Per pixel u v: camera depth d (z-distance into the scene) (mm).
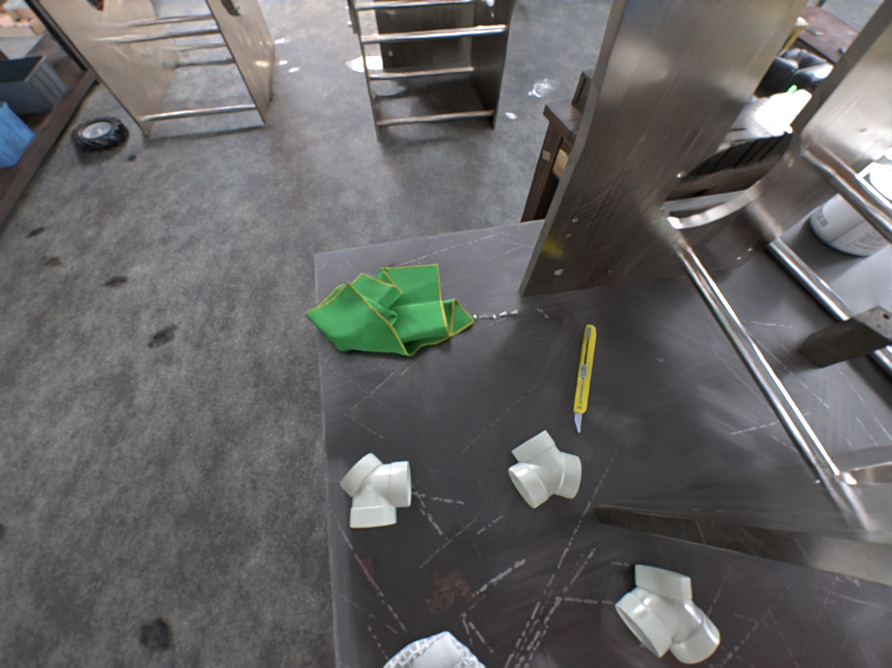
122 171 1707
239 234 1499
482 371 545
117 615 863
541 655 379
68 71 2046
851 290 622
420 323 554
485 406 518
